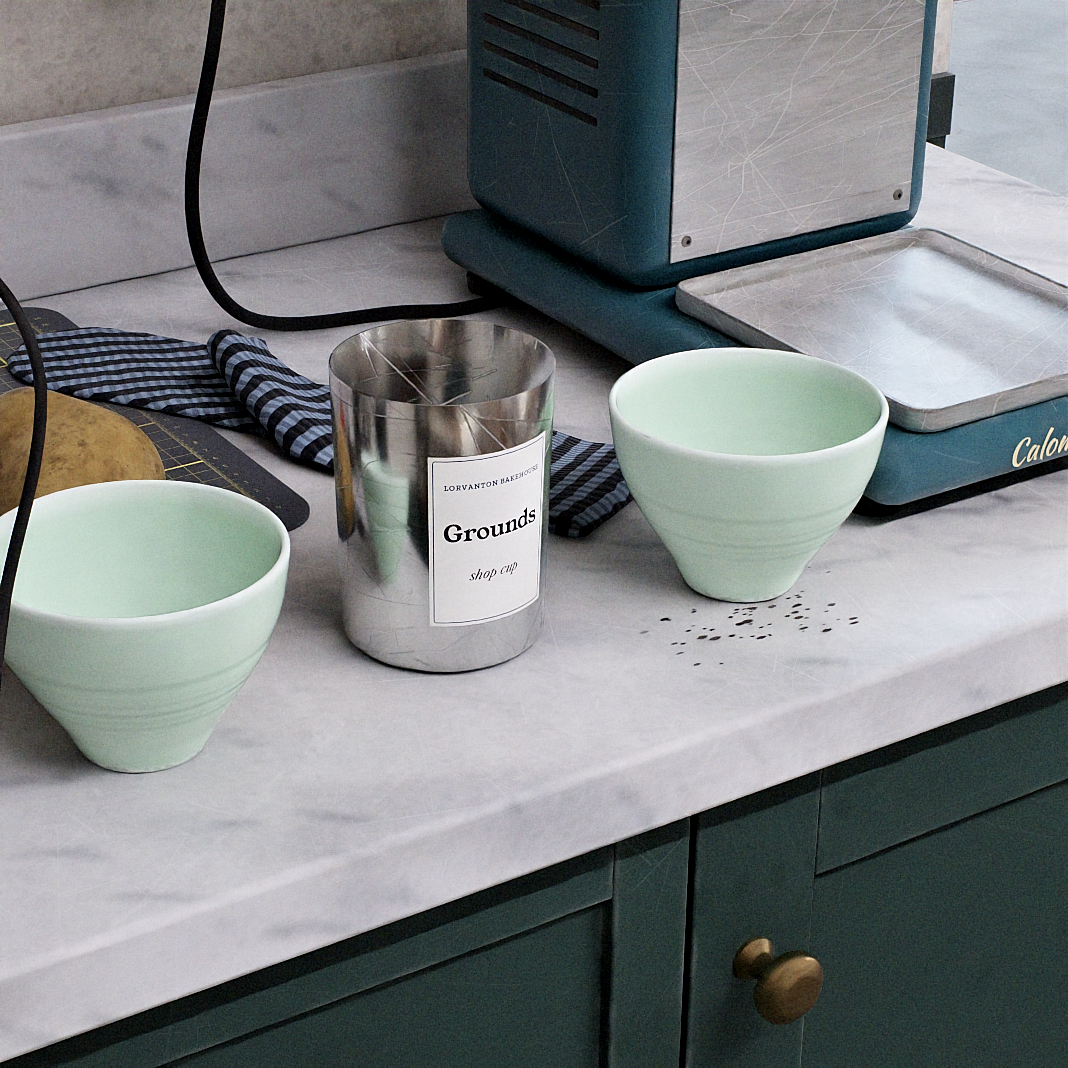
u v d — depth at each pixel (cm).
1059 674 105.4
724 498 99.0
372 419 94.4
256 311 132.8
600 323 124.0
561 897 97.2
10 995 82.0
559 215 126.6
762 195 124.6
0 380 123.7
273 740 94.4
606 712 96.5
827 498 99.8
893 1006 112.3
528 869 92.7
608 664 99.8
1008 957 115.6
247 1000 90.4
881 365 115.6
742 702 97.3
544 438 96.6
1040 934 116.3
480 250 132.1
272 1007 91.2
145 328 130.5
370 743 94.3
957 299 123.1
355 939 92.1
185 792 91.1
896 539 109.8
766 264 125.1
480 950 96.8
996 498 113.6
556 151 125.4
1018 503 113.1
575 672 99.2
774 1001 101.8
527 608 99.2
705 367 107.6
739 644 101.3
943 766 106.8
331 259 139.8
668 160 120.8
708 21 118.7
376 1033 95.5
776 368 107.6
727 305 122.1
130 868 86.8
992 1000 116.2
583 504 110.2
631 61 118.7
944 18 164.6
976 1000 115.5
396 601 97.5
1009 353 117.1
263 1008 91.0
